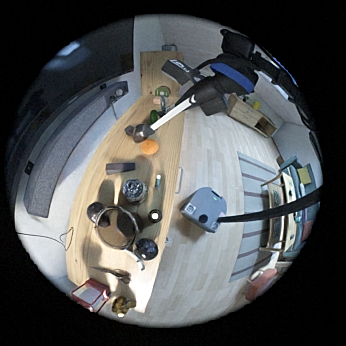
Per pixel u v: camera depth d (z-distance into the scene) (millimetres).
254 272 347
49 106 84
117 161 386
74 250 187
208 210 661
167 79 595
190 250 638
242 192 904
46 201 121
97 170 361
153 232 278
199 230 726
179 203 833
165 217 304
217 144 1200
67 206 275
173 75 109
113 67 221
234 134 1381
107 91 270
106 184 339
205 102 138
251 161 1132
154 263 224
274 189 781
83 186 323
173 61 91
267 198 862
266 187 943
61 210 235
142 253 177
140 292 146
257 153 1254
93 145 419
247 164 1092
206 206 675
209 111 152
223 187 923
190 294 362
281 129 1254
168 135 469
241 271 427
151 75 570
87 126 253
